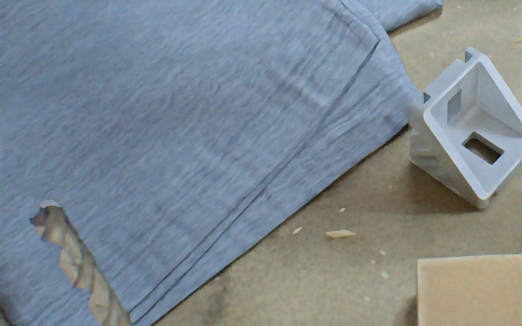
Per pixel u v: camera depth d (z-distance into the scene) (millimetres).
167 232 382
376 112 425
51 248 376
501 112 413
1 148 391
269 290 372
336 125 420
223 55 431
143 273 371
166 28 439
